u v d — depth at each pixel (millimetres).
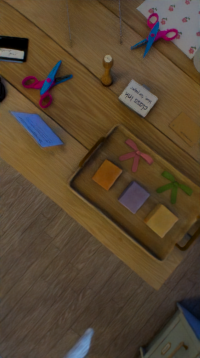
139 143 378
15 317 1079
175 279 1104
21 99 391
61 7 402
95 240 1107
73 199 382
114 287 1096
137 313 1091
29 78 387
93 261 1101
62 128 392
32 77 385
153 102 378
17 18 399
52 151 387
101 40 400
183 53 402
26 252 1097
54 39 398
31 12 400
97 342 1080
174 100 396
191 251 1113
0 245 1096
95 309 1088
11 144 386
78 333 1080
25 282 1089
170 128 393
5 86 391
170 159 390
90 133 390
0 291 1084
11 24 398
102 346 1079
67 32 399
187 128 392
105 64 326
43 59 396
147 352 1013
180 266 1108
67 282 1093
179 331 930
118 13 404
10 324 1076
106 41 400
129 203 351
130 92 378
